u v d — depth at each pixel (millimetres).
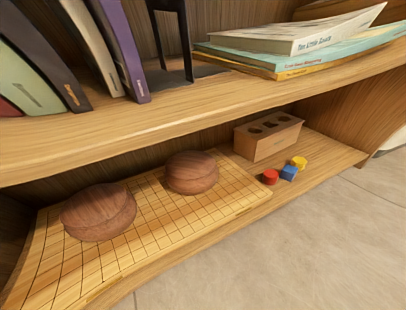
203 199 427
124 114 182
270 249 429
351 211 499
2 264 361
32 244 367
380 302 375
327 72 267
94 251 345
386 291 386
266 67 248
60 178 442
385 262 416
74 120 176
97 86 252
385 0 350
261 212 428
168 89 232
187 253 363
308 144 624
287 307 356
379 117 522
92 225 308
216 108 186
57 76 164
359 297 375
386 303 376
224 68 296
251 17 437
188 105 194
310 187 483
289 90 218
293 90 220
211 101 200
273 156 581
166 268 347
